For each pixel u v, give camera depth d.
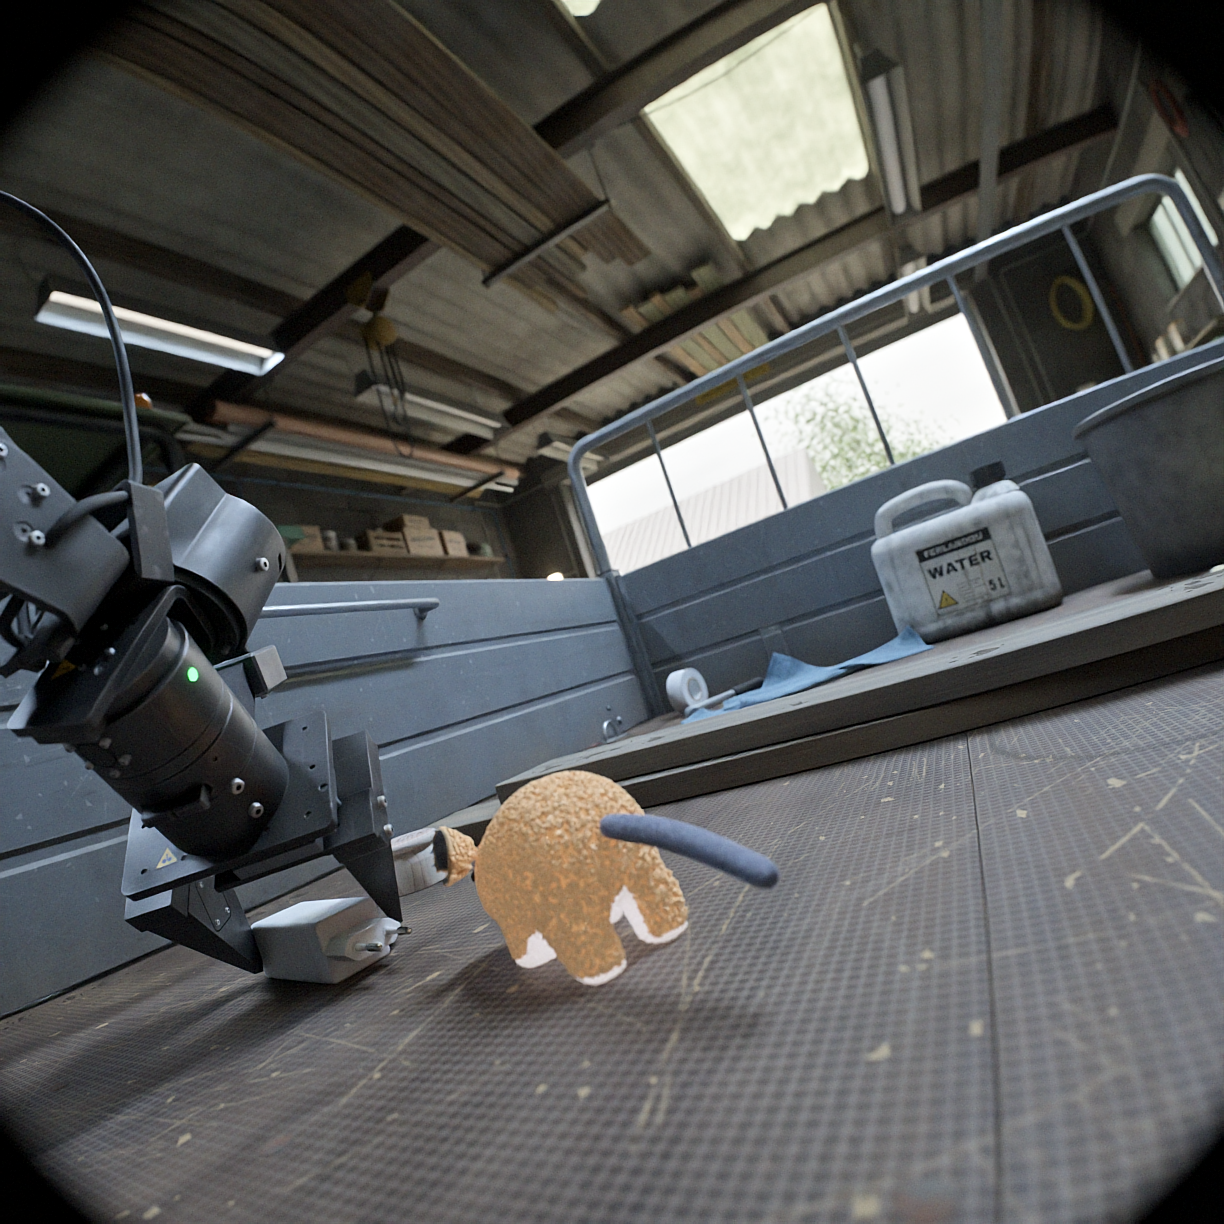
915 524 1.222
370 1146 0.171
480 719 0.986
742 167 4.049
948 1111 0.123
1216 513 0.769
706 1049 0.176
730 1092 0.153
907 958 0.187
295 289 3.892
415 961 0.326
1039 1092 0.118
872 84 2.946
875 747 0.455
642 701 1.453
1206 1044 0.108
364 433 4.739
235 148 2.779
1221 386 0.734
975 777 0.332
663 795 0.520
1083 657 0.392
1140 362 5.270
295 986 0.338
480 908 0.389
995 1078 0.127
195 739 0.259
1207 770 0.231
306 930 0.329
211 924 0.326
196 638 0.287
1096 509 1.090
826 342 6.411
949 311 6.107
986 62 2.997
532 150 2.531
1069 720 0.370
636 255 3.459
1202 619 0.359
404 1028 0.248
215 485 0.307
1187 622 0.363
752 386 6.755
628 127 3.432
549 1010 0.229
